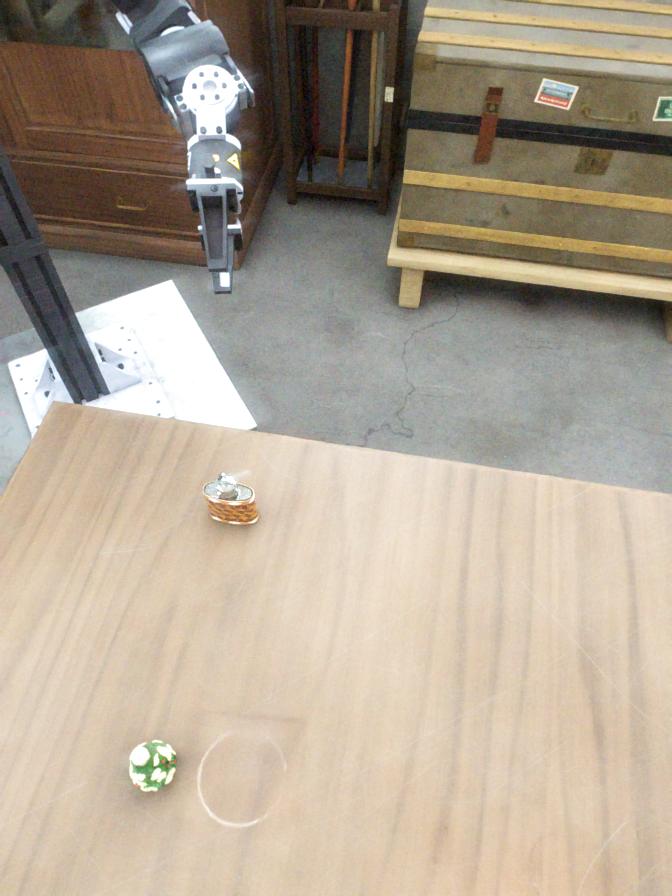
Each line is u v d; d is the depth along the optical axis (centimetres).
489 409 170.6
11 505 67.9
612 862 50.0
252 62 186.8
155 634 60.2
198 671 58.3
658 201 151.2
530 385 175.2
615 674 58.0
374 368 178.6
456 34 138.4
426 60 135.8
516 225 163.9
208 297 194.4
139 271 201.1
